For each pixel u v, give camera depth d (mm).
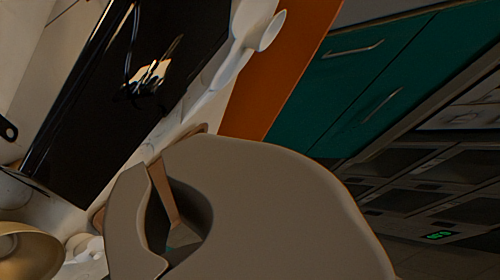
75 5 114
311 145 893
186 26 118
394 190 1066
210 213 61
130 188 85
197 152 69
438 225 928
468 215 903
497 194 760
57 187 164
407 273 1079
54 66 121
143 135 169
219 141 65
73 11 114
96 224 358
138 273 70
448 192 836
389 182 938
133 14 100
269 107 314
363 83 665
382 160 981
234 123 360
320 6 211
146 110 149
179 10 107
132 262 72
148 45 113
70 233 370
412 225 1009
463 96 664
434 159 783
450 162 861
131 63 116
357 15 580
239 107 333
